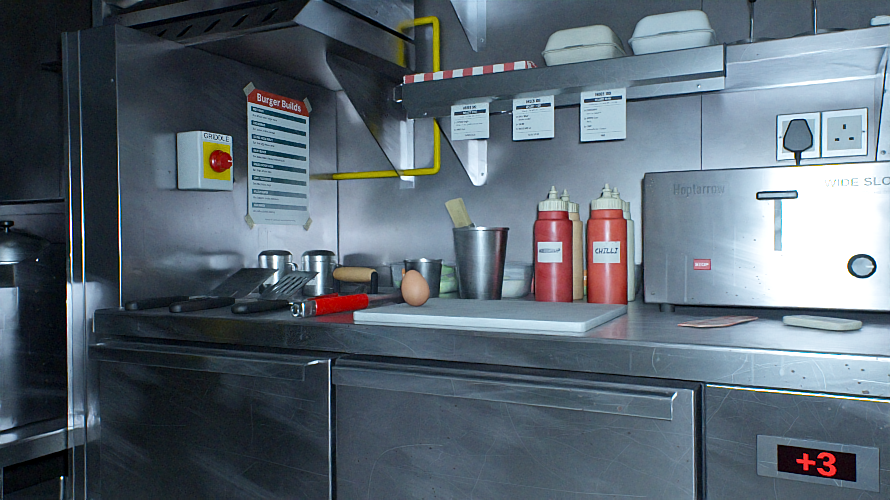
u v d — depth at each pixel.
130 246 1.288
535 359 0.856
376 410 0.968
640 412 0.773
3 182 2.481
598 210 1.193
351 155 1.826
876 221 0.954
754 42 1.154
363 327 0.968
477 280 1.246
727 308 1.150
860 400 0.715
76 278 1.319
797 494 0.742
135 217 1.297
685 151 1.454
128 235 1.284
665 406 0.761
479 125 1.371
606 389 0.801
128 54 1.286
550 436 0.856
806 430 0.737
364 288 1.286
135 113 1.298
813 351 0.723
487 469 0.894
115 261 1.274
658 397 0.765
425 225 1.731
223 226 1.489
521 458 0.873
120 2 1.661
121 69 1.273
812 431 0.734
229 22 1.403
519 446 0.874
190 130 1.411
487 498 0.895
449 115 1.401
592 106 1.270
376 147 1.791
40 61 2.380
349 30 1.459
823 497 0.731
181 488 1.137
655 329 0.894
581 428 0.838
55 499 2.013
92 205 1.299
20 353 1.339
